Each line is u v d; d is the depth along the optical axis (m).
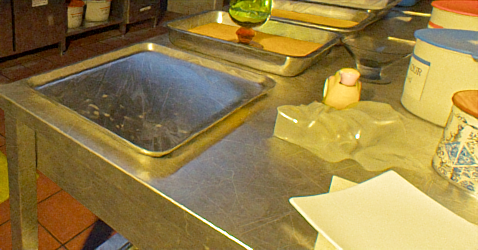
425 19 1.149
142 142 0.527
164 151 0.476
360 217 0.389
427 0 1.431
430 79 0.572
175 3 4.240
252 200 0.421
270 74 0.759
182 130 0.557
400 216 0.390
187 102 0.641
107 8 3.209
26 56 2.912
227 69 0.753
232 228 0.383
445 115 0.560
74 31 2.953
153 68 0.787
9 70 2.645
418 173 0.465
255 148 0.516
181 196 0.427
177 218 0.420
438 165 0.467
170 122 0.579
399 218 0.387
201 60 0.795
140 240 0.543
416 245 0.356
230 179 0.455
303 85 0.709
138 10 3.378
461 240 0.361
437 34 0.603
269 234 0.376
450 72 0.546
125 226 0.561
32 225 0.755
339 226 0.376
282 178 0.456
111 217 0.582
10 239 1.253
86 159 0.524
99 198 0.595
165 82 0.720
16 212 0.737
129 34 3.456
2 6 2.439
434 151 0.508
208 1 3.934
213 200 0.421
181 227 0.418
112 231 1.284
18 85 0.712
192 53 0.878
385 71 0.773
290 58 0.719
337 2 1.300
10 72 2.610
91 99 0.653
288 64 0.725
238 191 0.435
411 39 0.961
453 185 0.444
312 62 0.776
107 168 0.494
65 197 1.441
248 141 0.532
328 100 0.606
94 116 0.597
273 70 0.750
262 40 0.896
